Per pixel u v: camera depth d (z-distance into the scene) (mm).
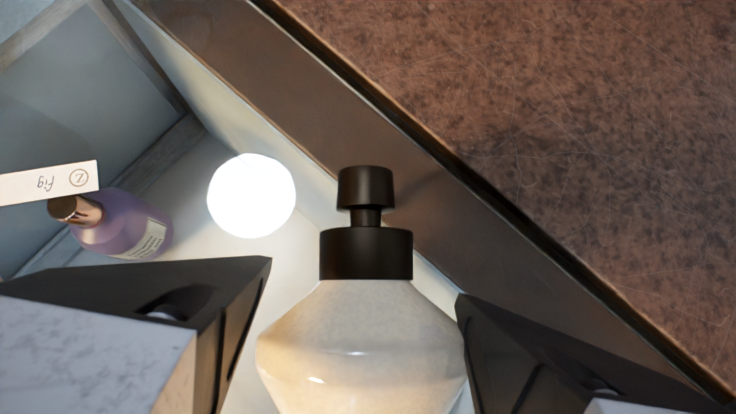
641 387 71
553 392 69
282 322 116
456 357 107
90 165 169
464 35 201
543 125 196
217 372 76
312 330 106
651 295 186
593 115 200
